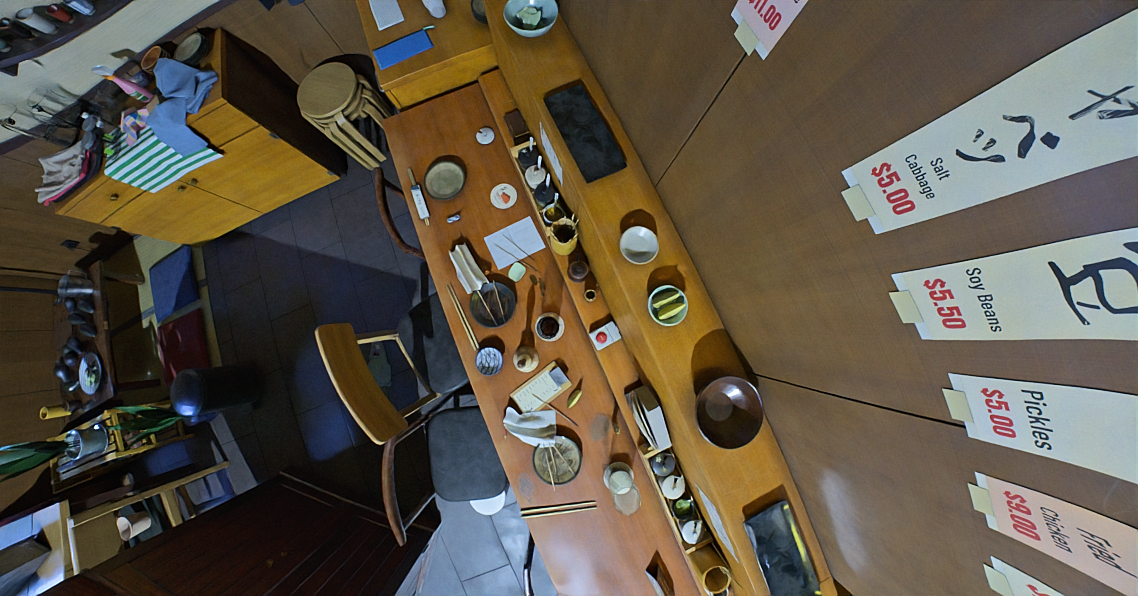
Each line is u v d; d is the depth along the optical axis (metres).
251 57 1.279
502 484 1.183
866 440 0.389
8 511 1.154
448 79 1.129
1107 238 0.124
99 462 1.126
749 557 0.592
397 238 1.097
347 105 1.429
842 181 0.302
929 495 0.306
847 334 0.368
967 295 0.222
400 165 1.093
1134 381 0.128
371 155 1.903
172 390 1.275
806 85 0.296
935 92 0.195
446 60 1.050
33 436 1.286
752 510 0.610
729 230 0.528
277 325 1.710
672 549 0.878
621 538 0.884
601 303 0.983
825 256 0.359
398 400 1.646
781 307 0.474
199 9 0.993
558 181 0.915
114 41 0.878
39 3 0.695
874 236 0.291
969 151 0.188
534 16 0.783
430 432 1.215
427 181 1.065
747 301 0.558
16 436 1.237
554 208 0.987
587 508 0.897
